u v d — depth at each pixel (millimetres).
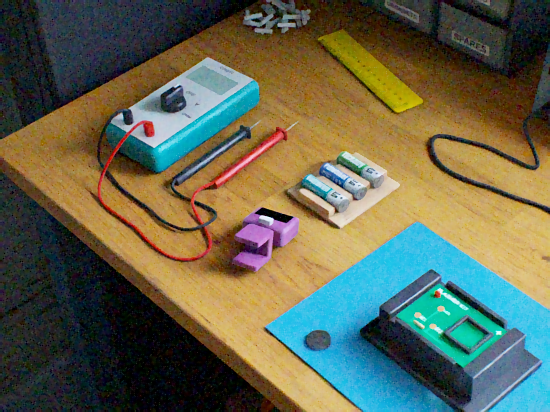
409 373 805
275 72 1124
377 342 823
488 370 767
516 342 778
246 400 1397
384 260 901
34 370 1648
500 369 781
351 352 827
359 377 808
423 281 830
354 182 954
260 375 820
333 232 933
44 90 1129
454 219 936
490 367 767
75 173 1018
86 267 1163
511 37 1060
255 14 1181
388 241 918
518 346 783
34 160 1037
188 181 998
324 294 875
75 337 1230
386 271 891
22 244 1505
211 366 1558
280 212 957
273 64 1135
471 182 968
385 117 1053
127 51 1152
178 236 942
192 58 1154
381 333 829
